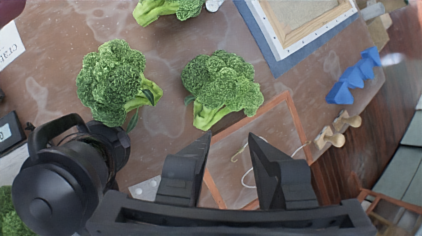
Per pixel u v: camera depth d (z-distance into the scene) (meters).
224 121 0.411
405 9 1.927
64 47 0.361
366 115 1.482
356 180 1.347
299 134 0.425
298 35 0.442
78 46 0.367
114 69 0.275
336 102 0.440
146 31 0.396
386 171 1.454
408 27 1.888
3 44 0.331
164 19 0.406
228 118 0.414
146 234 0.072
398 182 1.221
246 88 0.295
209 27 0.423
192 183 0.106
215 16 0.428
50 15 0.359
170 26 0.407
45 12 0.357
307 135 0.451
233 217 0.084
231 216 0.085
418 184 1.001
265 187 0.133
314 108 0.461
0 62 0.327
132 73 0.265
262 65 0.440
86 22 0.374
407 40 1.835
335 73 0.487
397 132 1.612
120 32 0.386
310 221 0.077
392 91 1.624
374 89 0.526
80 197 0.150
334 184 1.347
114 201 0.093
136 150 0.373
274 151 0.135
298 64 0.461
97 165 0.215
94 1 0.380
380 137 1.521
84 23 0.373
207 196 0.391
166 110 0.391
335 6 0.507
